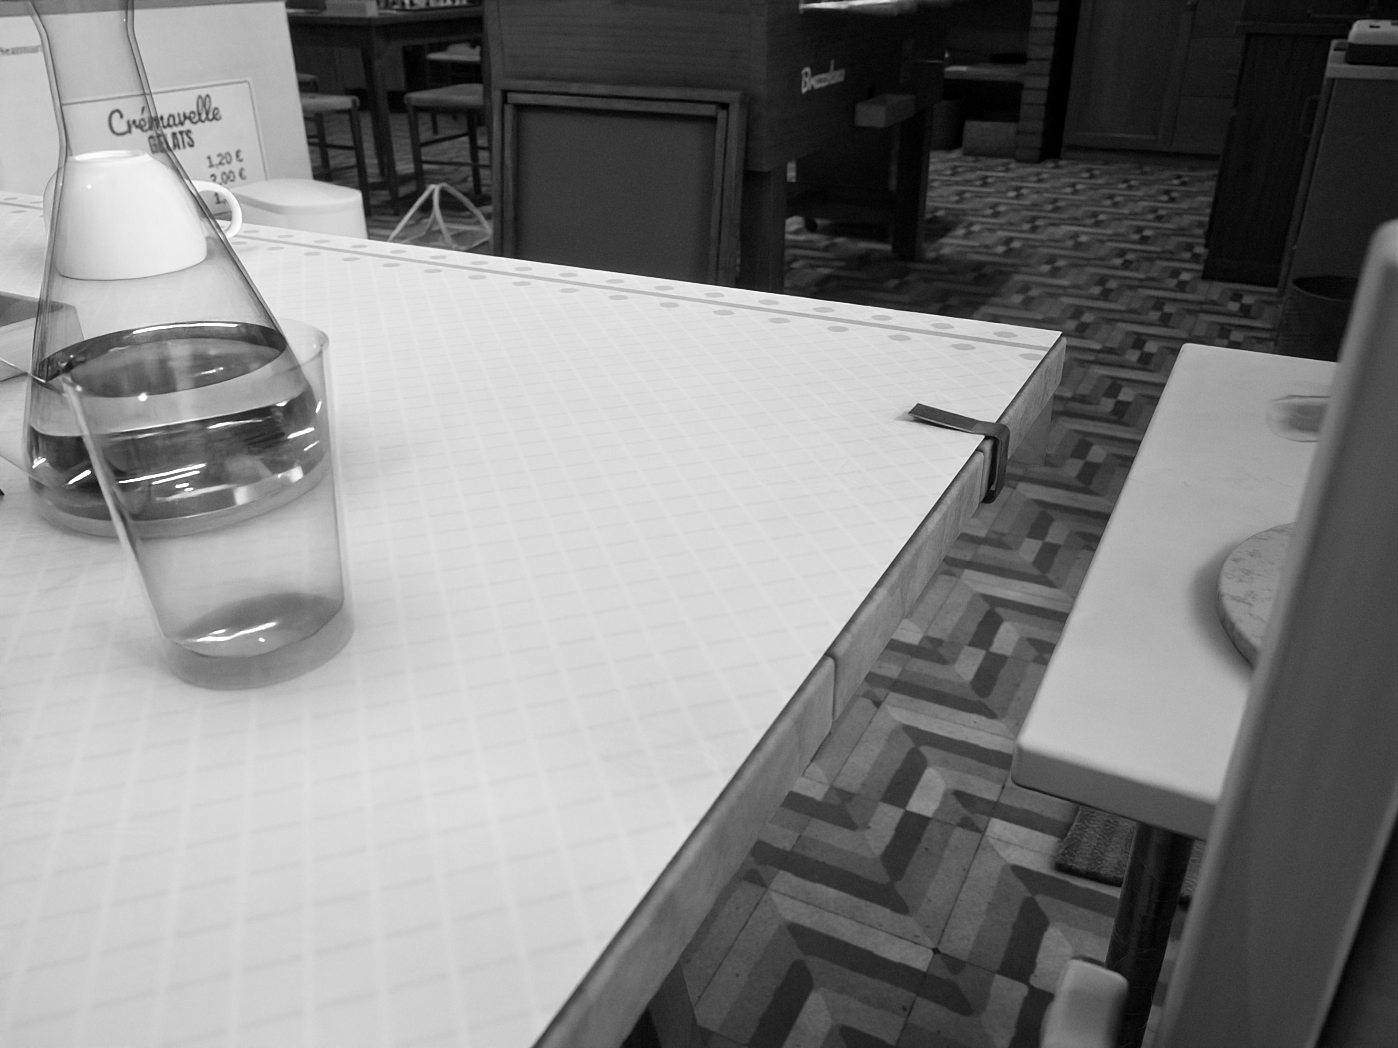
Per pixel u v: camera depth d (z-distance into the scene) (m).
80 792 0.327
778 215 2.739
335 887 0.293
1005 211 4.553
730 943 1.225
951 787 1.450
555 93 2.748
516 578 0.436
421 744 0.346
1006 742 1.530
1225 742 0.395
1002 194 4.861
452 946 0.276
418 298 0.783
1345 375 0.177
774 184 2.680
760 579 0.434
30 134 2.696
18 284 0.822
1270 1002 0.228
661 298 0.780
